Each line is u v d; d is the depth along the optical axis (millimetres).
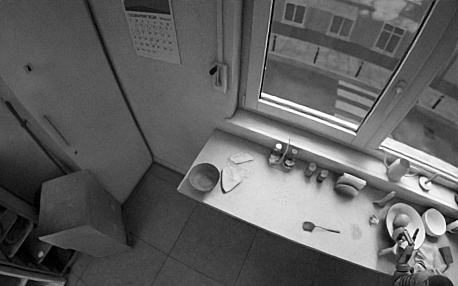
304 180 1110
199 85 1096
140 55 1097
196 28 838
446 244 848
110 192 1679
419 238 835
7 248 1013
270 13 745
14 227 1096
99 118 1329
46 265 1333
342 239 919
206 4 735
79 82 1086
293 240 929
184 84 1139
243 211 1014
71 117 1116
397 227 927
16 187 1343
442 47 533
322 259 1650
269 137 1129
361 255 868
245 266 1639
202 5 745
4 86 753
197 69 1016
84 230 1093
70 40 931
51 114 985
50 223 1034
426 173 938
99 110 1305
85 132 1254
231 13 727
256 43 865
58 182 1192
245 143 1251
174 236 1781
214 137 1277
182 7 783
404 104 760
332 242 914
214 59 927
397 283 701
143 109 1535
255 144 1247
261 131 1143
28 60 768
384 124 878
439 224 901
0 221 985
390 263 832
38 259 1234
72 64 1000
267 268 1626
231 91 1033
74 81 1053
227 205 1032
